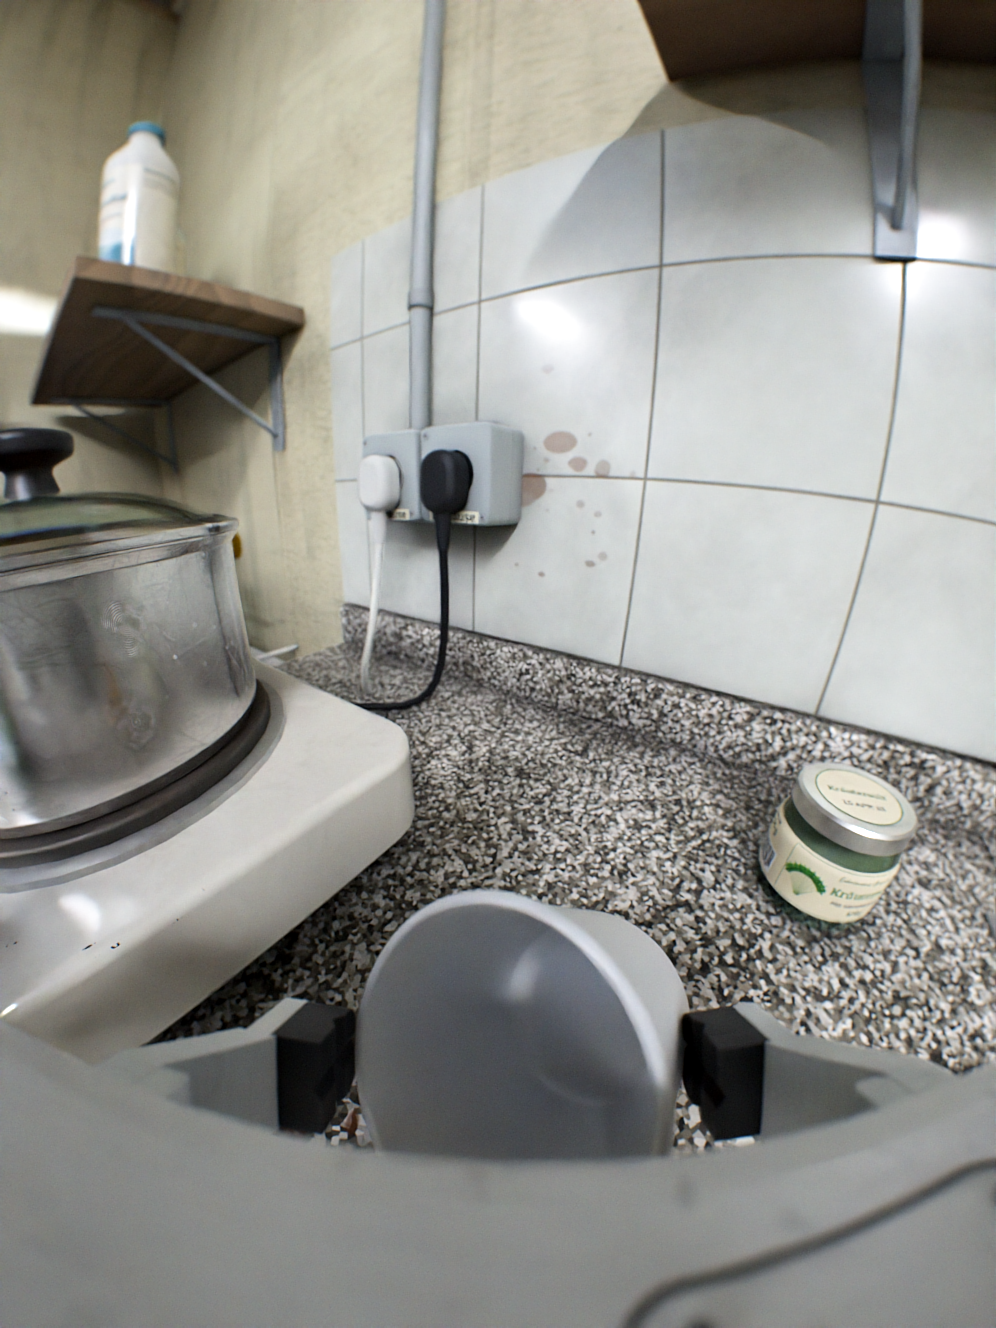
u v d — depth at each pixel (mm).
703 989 142
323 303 391
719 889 189
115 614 113
